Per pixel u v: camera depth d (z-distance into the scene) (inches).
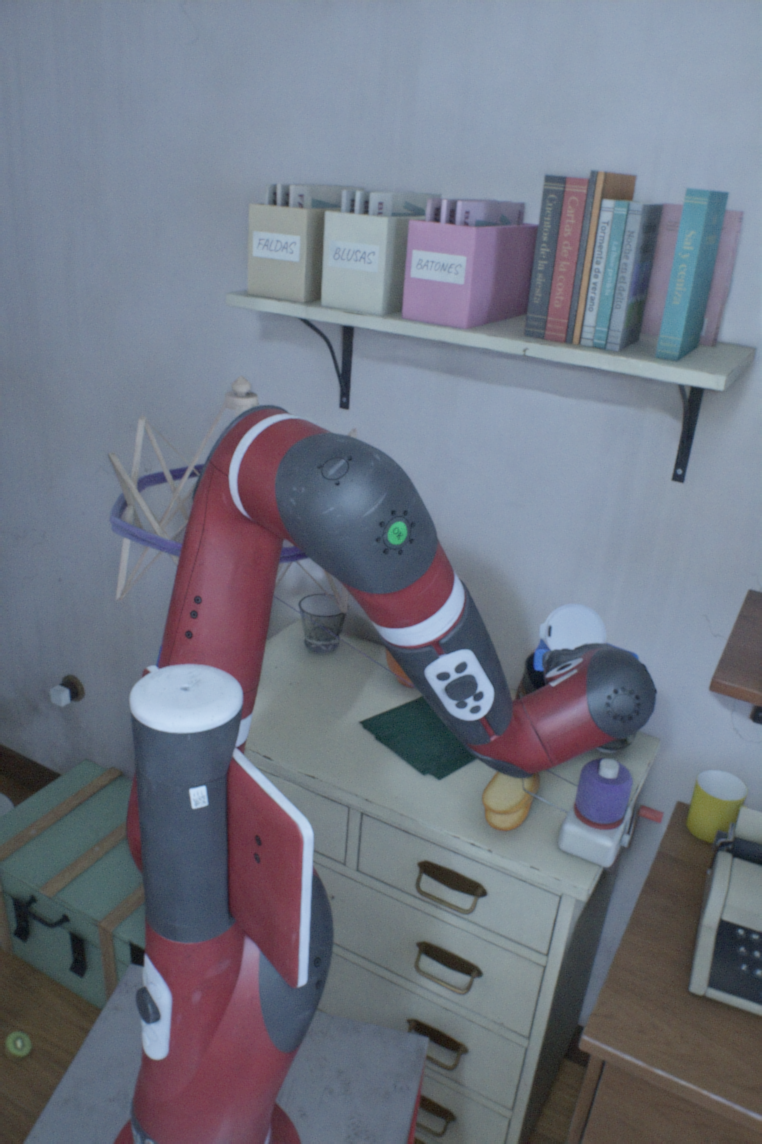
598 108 49.03
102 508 79.71
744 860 50.75
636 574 57.46
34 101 67.91
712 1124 42.18
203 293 66.38
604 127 49.23
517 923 50.58
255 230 51.01
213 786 25.87
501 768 37.98
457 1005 55.32
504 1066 55.26
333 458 27.71
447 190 54.81
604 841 47.33
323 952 31.16
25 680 94.82
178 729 24.59
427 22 51.83
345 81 55.50
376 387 62.02
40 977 78.06
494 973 52.84
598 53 48.03
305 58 56.23
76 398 76.61
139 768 25.94
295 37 56.05
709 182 47.64
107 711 89.57
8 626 92.97
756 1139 41.19
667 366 42.21
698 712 58.60
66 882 73.16
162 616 80.70
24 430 81.30
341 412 64.10
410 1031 57.43
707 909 48.39
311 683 62.87
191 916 27.65
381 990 58.41
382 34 53.35
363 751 56.12
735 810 55.56
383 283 48.39
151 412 72.94
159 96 62.38
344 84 55.60
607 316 43.97
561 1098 71.15
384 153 55.93
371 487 27.18
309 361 63.93
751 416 50.76
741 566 53.97
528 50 49.71
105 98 64.64
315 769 54.13
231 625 33.66
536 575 60.99
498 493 60.27
